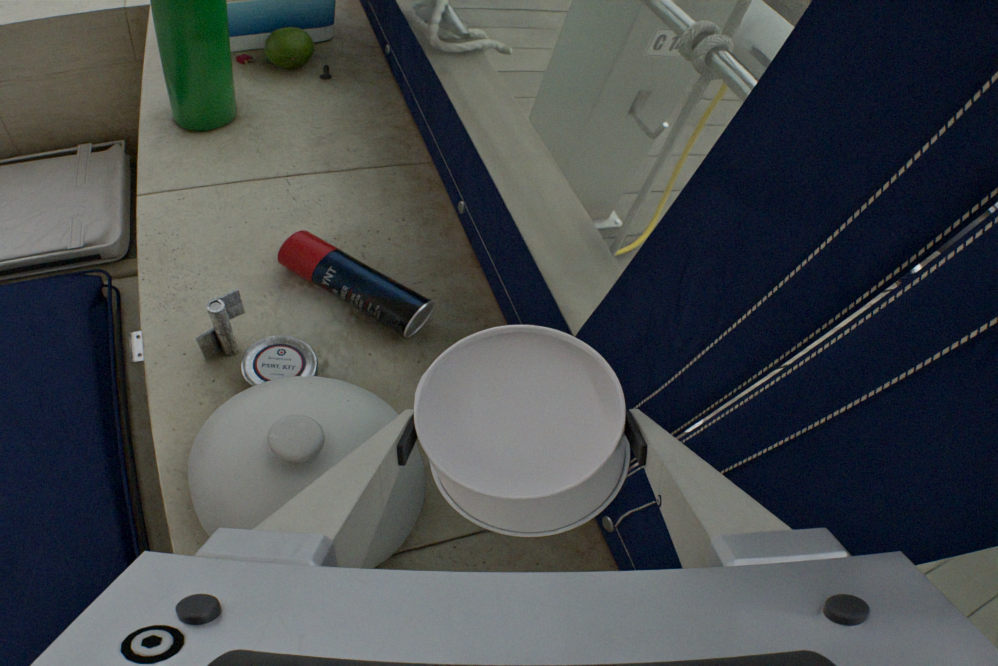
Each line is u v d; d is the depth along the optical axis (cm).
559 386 19.2
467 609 7.8
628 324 38.2
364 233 62.6
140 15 81.2
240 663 5.2
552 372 19.4
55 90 87.0
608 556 49.2
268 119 69.5
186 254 56.7
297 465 36.0
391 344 56.1
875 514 23.0
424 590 8.3
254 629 7.2
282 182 64.2
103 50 84.1
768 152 24.7
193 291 54.7
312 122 70.5
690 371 33.3
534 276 49.5
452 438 18.7
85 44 81.7
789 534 10.3
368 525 13.6
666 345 35.0
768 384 27.9
